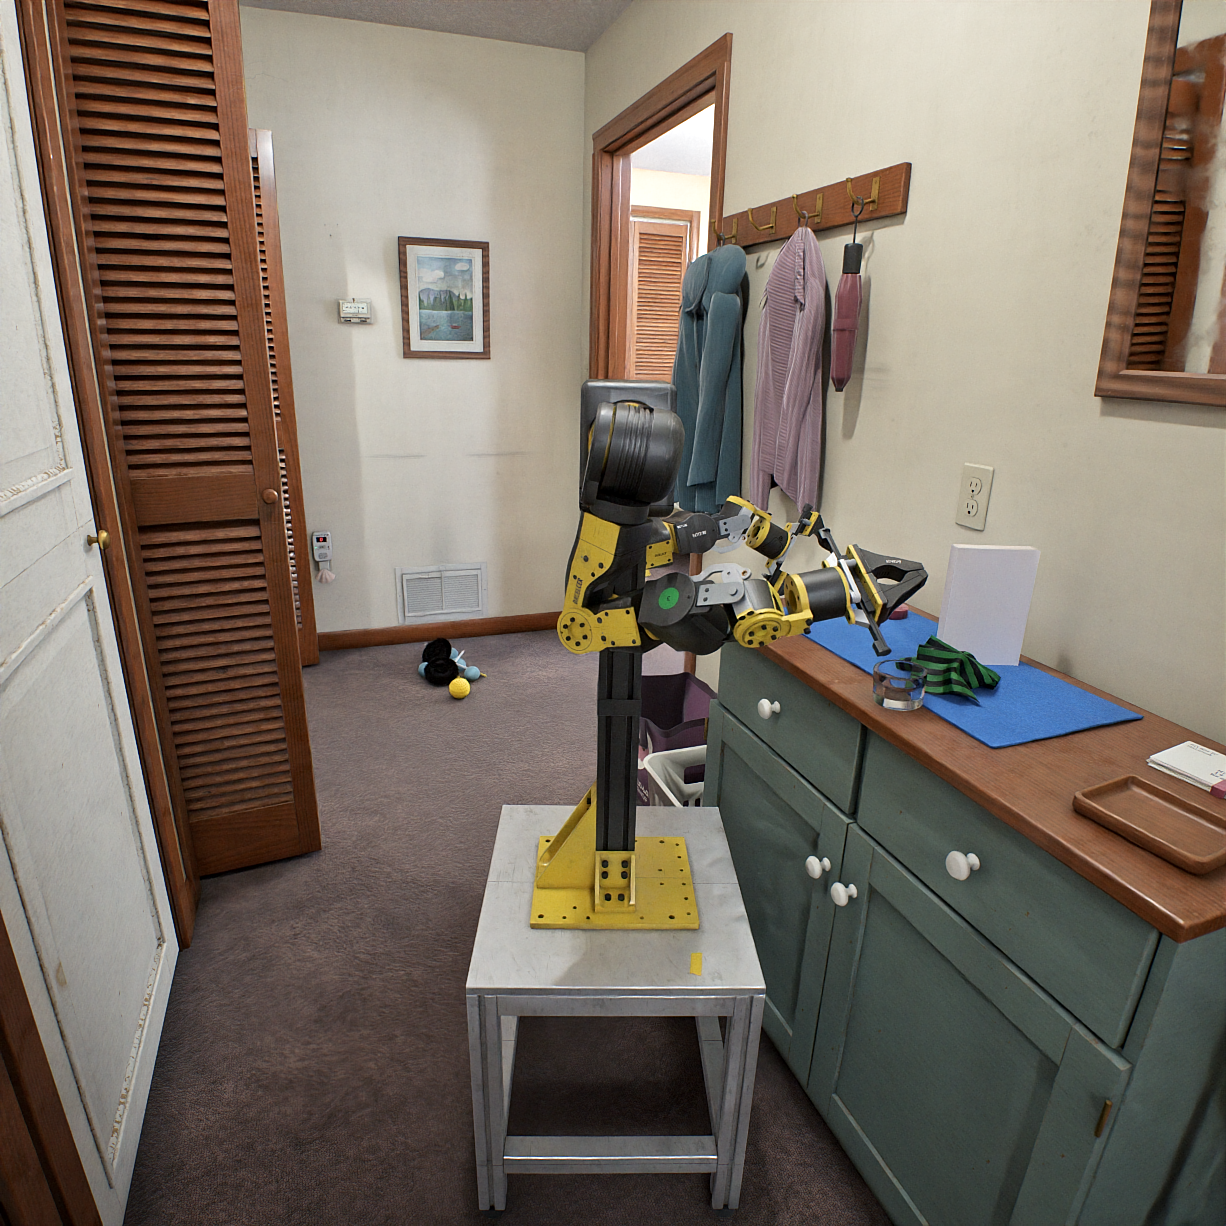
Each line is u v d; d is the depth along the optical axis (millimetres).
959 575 1179
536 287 3267
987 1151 929
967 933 928
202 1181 1211
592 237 3102
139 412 1575
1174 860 734
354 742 2637
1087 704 1082
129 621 1478
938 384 1447
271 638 1832
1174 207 988
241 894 1882
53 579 1150
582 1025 1542
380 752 2577
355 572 3377
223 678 1814
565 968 1062
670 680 2452
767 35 1855
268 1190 1203
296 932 1765
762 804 1399
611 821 1172
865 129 1564
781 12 1791
